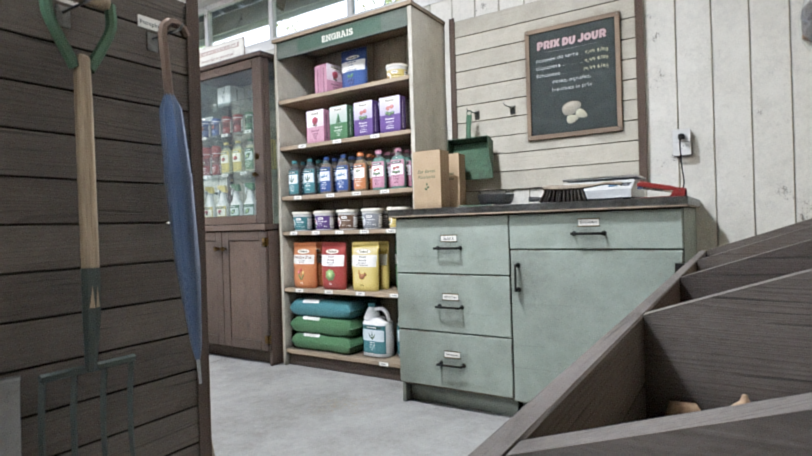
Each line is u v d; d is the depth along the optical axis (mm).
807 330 531
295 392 2682
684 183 2263
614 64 2503
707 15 2327
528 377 2151
